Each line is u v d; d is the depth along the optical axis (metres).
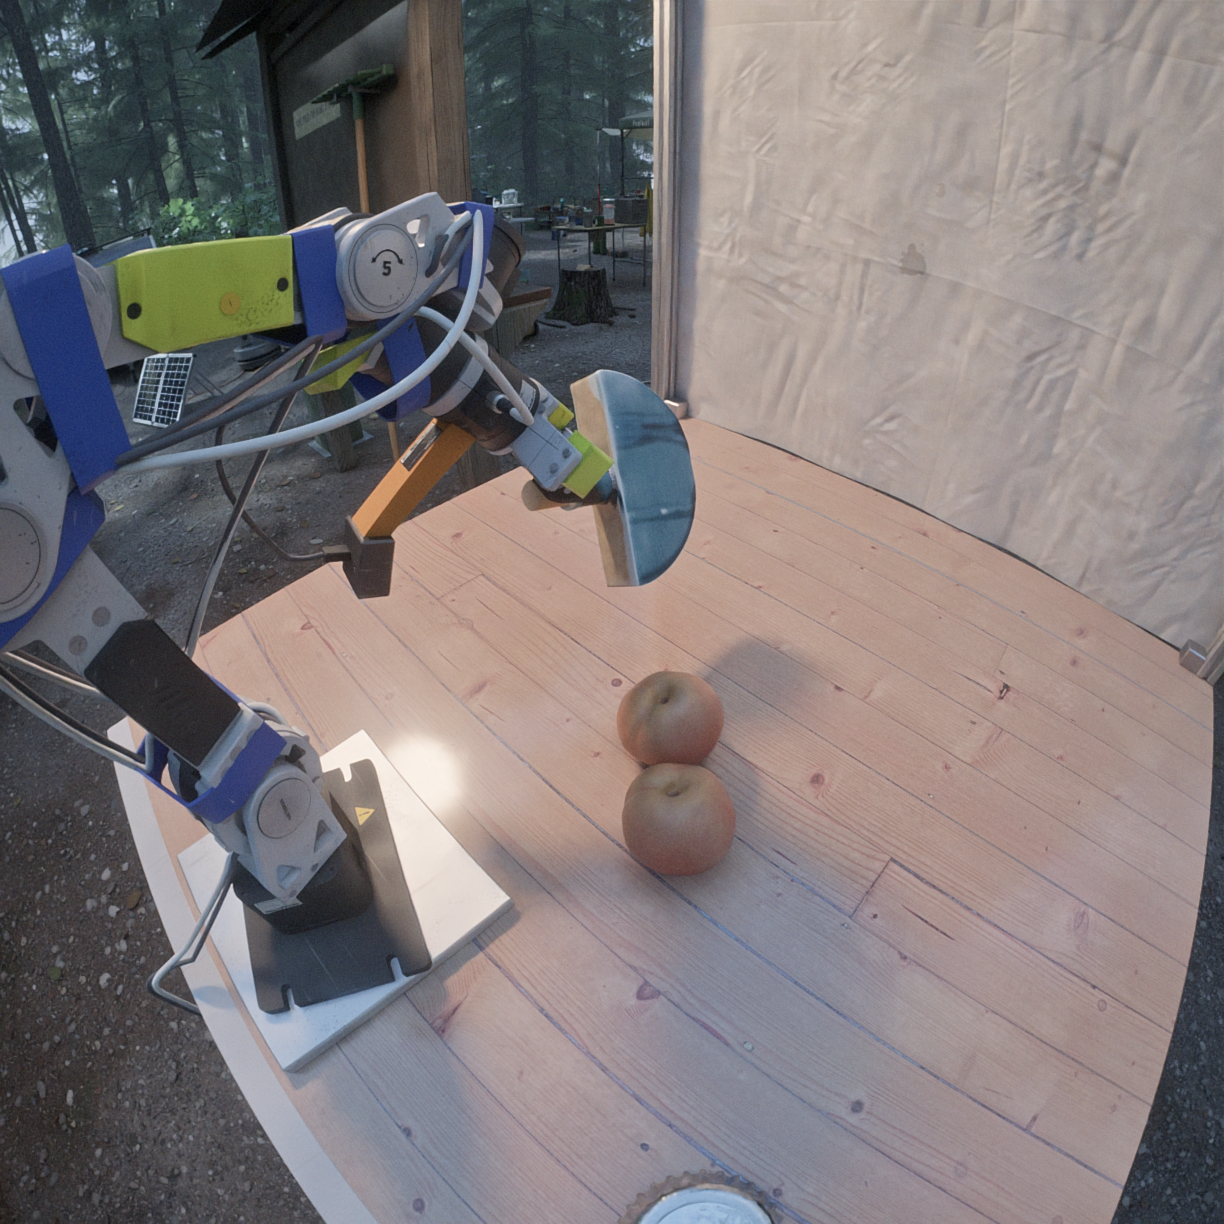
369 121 1.247
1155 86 0.282
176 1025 0.874
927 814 0.420
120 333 0.141
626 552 0.465
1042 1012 0.284
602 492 0.448
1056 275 0.474
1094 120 0.346
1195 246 0.341
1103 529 0.570
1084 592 0.622
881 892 0.374
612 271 6.695
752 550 0.682
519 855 0.406
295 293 0.202
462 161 1.157
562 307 4.710
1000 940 0.332
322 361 0.260
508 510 0.749
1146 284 0.403
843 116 0.532
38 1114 0.612
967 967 0.322
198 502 2.601
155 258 0.139
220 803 0.235
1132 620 0.583
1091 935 0.319
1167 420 0.452
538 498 0.416
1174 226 0.347
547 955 0.349
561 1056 0.296
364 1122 0.250
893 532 0.716
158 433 0.161
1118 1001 0.274
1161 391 0.444
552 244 9.093
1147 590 0.552
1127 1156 0.190
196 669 0.213
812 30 0.479
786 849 0.407
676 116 0.657
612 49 15.705
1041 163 0.412
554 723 0.498
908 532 0.717
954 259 0.553
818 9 0.456
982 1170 0.212
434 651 0.561
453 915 0.354
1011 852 0.385
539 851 0.409
